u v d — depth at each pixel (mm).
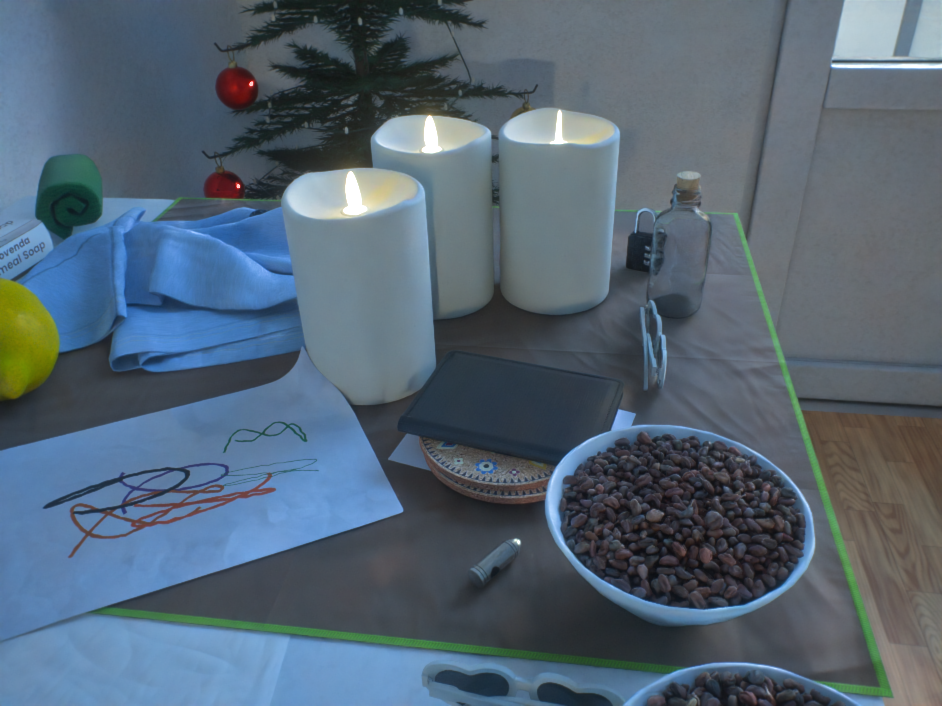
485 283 586
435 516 417
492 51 1304
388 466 451
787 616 359
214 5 1241
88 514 426
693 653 344
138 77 1046
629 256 634
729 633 352
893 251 1520
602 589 320
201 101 1216
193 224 704
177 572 390
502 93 1089
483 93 1072
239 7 1323
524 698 330
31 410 506
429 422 442
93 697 337
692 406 488
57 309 596
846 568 380
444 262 555
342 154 937
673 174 1372
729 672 278
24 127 841
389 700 332
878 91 1344
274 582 384
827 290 1583
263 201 780
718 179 1366
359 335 469
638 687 333
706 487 348
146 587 383
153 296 603
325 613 368
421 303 482
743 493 350
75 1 912
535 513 417
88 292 610
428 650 351
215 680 342
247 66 1370
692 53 1262
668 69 1280
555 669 341
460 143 559
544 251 555
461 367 486
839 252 1537
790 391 498
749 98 1286
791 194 1461
